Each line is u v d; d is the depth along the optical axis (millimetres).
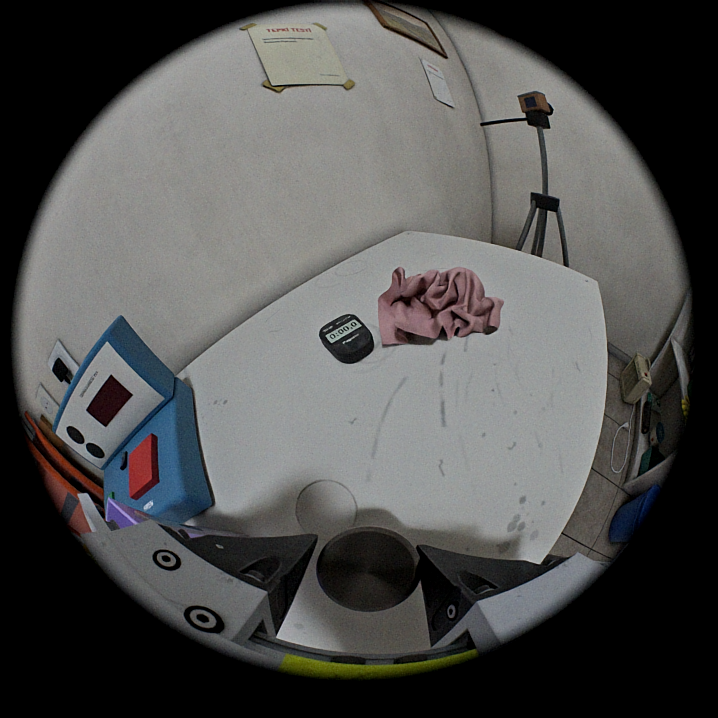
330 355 243
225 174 232
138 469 106
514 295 234
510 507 83
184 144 150
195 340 329
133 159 97
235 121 178
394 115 332
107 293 171
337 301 330
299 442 170
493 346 188
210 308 328
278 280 397
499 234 998
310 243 404
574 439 91
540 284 235
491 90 308
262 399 218
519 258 303
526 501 80
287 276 406
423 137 422
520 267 280
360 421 172
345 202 405
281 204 326
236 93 134
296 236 378
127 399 141
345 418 178
